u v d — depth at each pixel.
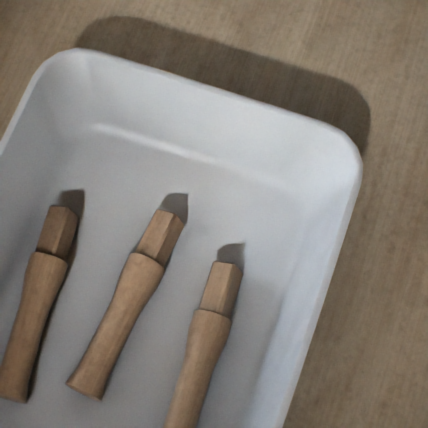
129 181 0.389
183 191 0.387
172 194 0.387
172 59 0.415
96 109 0.390
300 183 0.382
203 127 0.379
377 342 0.368
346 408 0.359
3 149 0.355
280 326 0.357
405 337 0.369
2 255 0.365
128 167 0.391
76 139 0.393
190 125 0.381
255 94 0.408
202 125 0.379
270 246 0.379
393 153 0.398
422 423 0.356
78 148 0.394
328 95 0.409
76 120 0.390
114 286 0.372
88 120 0.393
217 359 0.352
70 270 0.374
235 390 0.357
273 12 0.424
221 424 0.352
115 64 0.370
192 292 0.371
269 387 0.338
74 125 0.391
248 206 0.385
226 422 0.353
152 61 0.414
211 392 0.357
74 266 0.375
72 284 0.372
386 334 0.369
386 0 0.427
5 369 0.346
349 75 0.412
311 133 0.363
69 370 0.359
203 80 0.411
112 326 0.352
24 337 0.351
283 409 0.319
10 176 0.361
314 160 0.371
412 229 0.386
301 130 0.363
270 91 0.409
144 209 0.384
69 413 0.353
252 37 0.419
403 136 0.401
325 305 0.374
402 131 0.402
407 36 0.420
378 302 0.374
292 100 0.407
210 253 0.377
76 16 0.423
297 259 0.373
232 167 0.389
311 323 0.330
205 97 0.367
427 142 0.401
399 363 0.365
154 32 0.420
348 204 0.347
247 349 0.363
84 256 0.377
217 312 0.355
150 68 0.367
